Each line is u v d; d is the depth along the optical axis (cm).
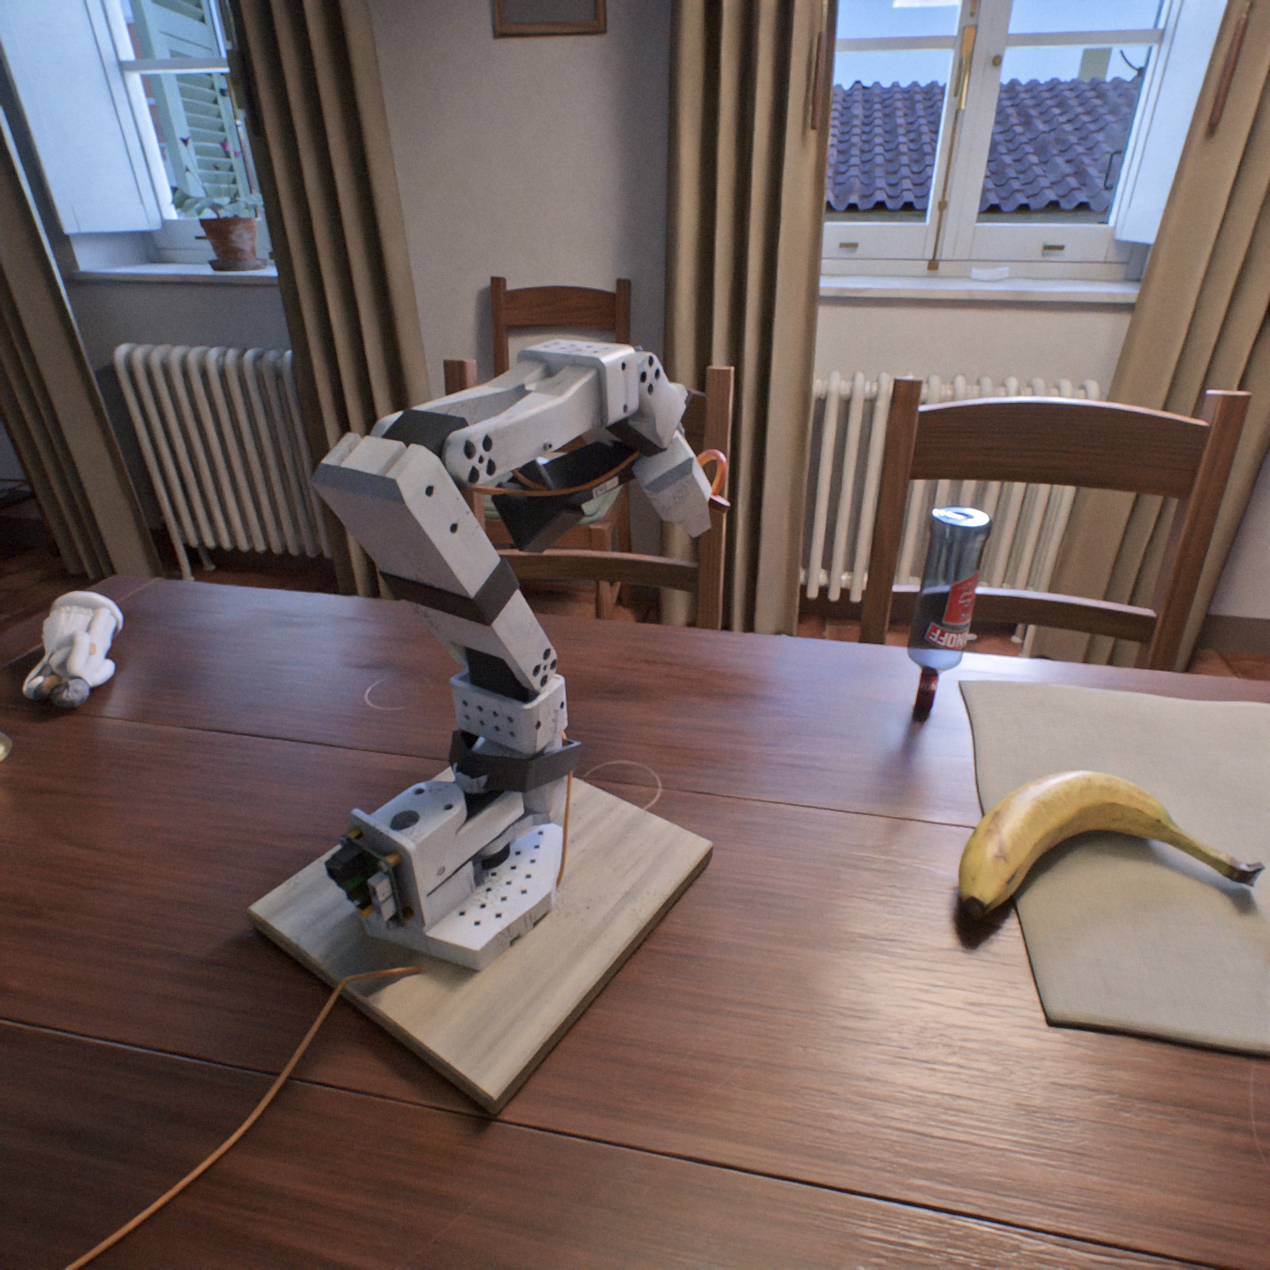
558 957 38.9
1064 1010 37.6
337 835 48.2
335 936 40.0
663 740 56.7
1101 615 95.7
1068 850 46.8
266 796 51.4
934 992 38.8
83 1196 30.8
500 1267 28.8
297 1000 38.3
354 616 73.4
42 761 54.5
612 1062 35.6
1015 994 38.7
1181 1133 32.9
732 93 158.4
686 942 41.3
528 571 110.3
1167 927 42.0
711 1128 33.1
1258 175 146.8
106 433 228.9
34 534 282.6
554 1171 31.6
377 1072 35.2
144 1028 37.0
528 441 33.4
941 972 39.8
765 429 194.6
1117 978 39.1
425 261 210.6
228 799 51.1
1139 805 46.3
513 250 205.0
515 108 189.3
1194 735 56.8
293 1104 33.9
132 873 45.5
